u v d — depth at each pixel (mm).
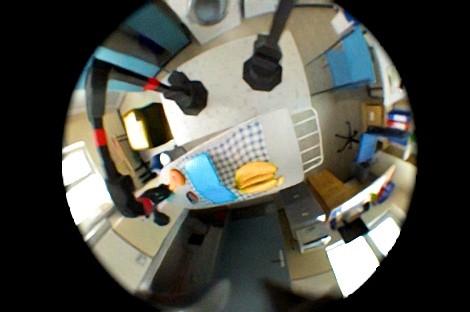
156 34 366
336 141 1089
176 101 377
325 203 858
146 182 1552
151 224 513
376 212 513
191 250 1488
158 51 644
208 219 2195
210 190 409
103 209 556
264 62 259
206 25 479
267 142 347
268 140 344
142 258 273
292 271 667
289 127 316
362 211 665
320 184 1104
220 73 382
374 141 570
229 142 360
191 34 684
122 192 107
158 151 1476
